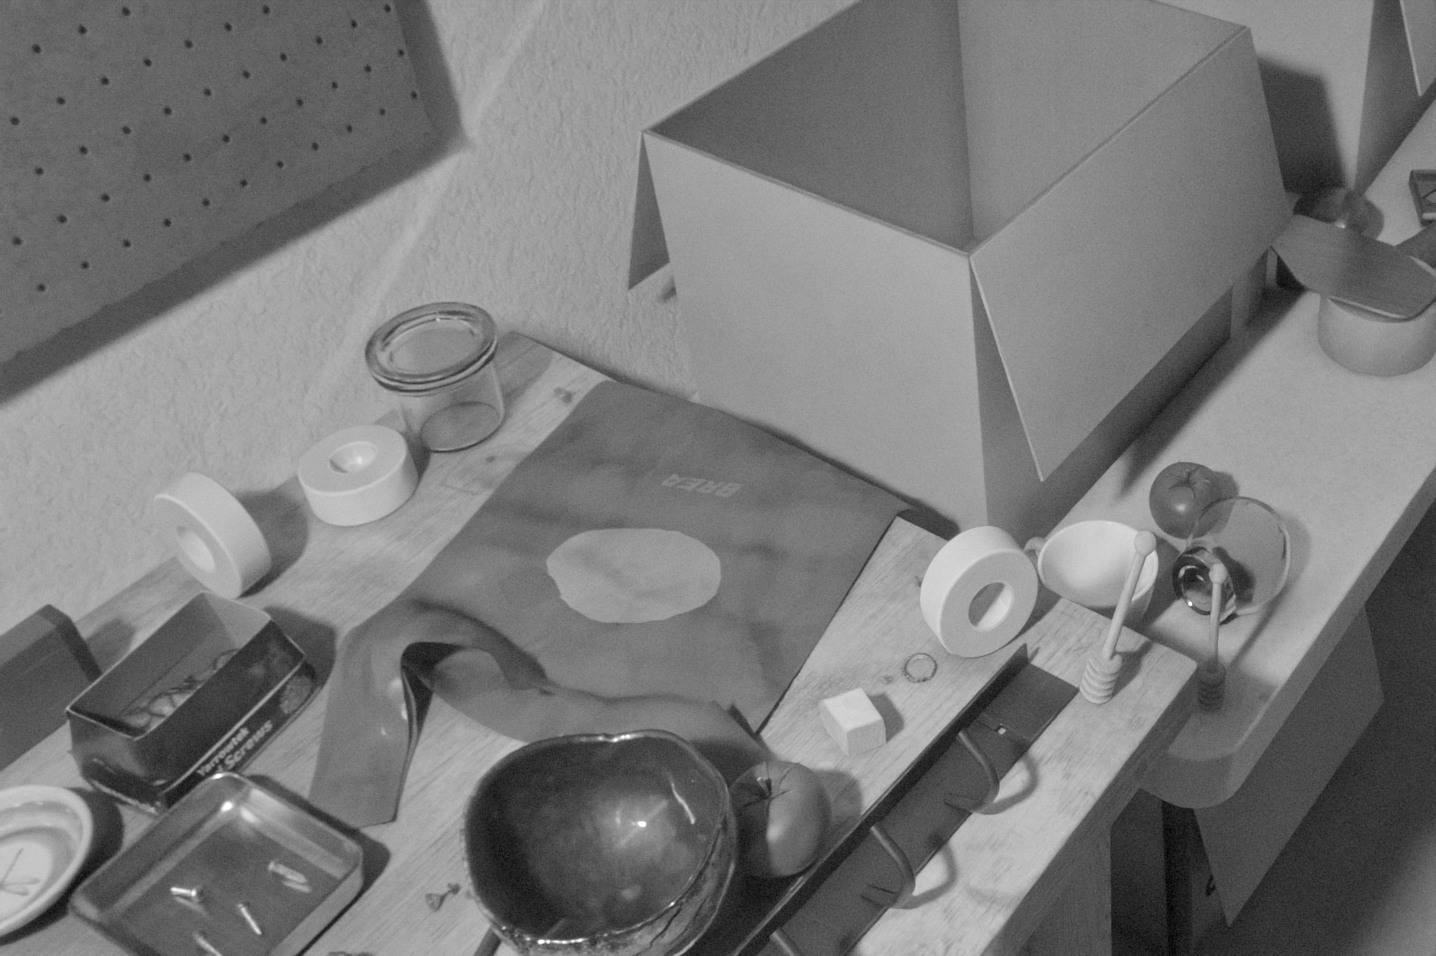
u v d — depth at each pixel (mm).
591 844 767
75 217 824
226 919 767
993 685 863
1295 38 1438
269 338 972
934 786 825
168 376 923
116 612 925
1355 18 1397
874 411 1089
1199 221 1149
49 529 892
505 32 1048
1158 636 1099
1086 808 820
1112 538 1111
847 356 1072
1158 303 1116
